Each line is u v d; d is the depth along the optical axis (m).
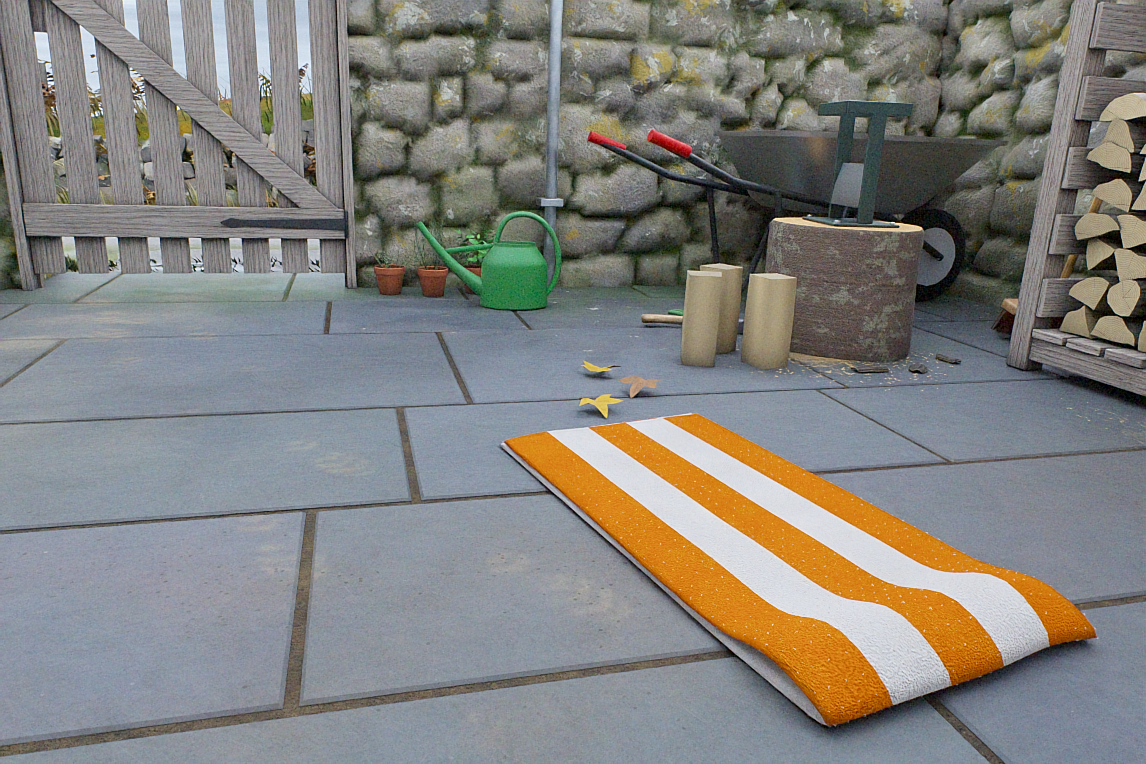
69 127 2.484
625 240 3.048
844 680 0.744
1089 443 1.527
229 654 0.806
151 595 0.903
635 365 1.953
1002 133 2.954
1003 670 0.829
